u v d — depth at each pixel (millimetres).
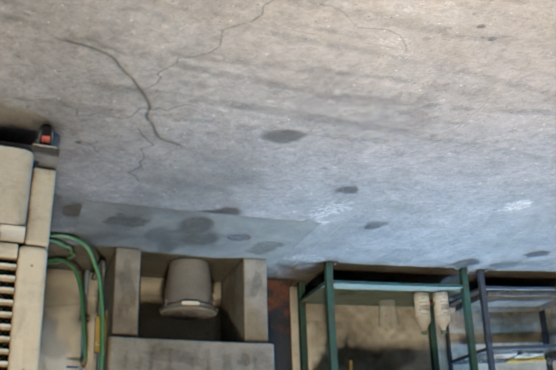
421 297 4496
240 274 4052
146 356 3513
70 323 3891
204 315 4043
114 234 3583
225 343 3730
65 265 3948
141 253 3855
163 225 3527
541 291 4847
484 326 4516
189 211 3401
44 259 2420
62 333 3844
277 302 4372
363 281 4268
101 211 3317
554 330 5324
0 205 2303
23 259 2382
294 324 4502
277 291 4405
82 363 3694
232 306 4102
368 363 4594
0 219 2283
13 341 2244
